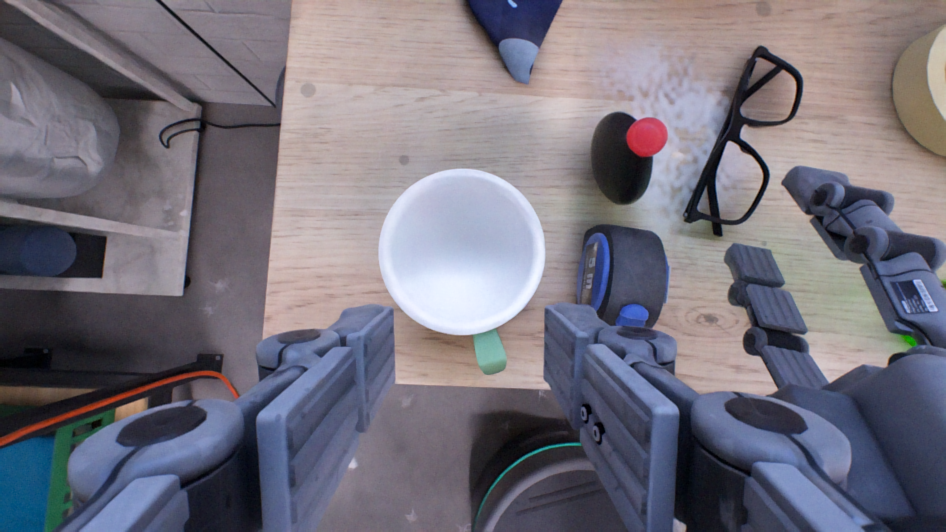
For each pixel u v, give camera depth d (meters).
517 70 0.274
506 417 1.143
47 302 1.121
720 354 0.273
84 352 1.115
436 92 0.279
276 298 0.265
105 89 1.129
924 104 0.272
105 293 1.129
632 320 0.207
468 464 1.130
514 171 0.277
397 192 0.273
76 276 0.988
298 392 0.052
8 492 0.816
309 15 0.280
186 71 1.005
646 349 0.069
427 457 1.127
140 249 1.068
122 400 0.816
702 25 0.290
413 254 0.249
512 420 1.143
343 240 0.269
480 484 1.052
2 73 0.670
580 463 0.892
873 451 0.107
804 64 0.290
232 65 0.871
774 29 0.292
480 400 1.144
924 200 0.286
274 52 0.901
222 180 1.164
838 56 0.292
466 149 0.277
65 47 0.920
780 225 0.281
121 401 0.814
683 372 0.271
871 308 0.279
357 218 0.270
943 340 0.117
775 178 0.283
